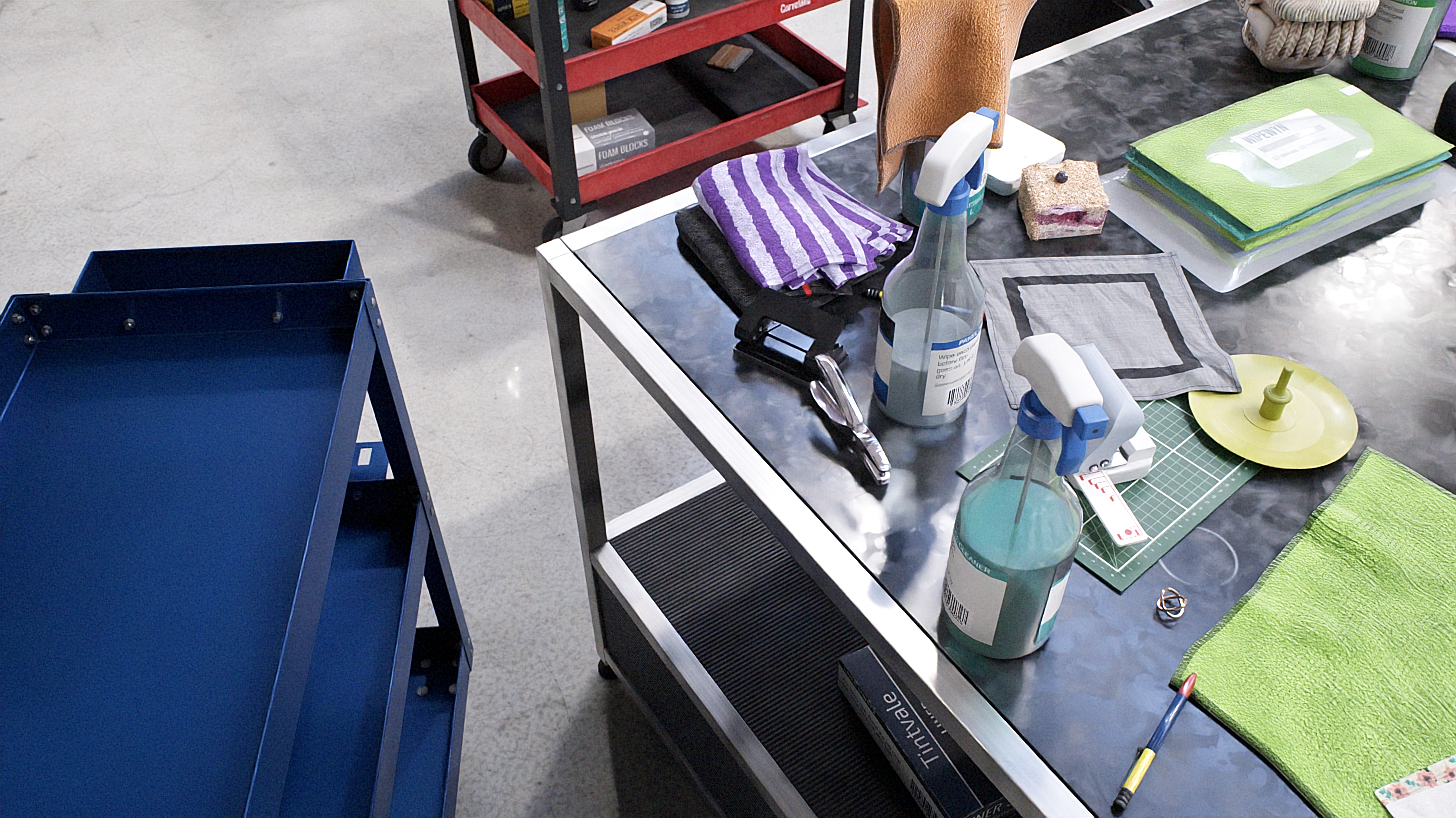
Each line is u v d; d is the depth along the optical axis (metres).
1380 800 0.891
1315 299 1.286
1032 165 1.379
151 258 1.442
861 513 1.090
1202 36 1.668
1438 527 1.068
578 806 1.778
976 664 0.980
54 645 1.093
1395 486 1.100
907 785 1.440
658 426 2.306
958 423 1.166
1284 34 1.522
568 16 2.581
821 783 1.453
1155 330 1.253
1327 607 1.011
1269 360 1.205
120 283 1.465
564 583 2.055
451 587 1.699
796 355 1.215
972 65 1.229
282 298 1.353
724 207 1.313
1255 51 1.608
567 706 1.892
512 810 1.774
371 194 2.830
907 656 0.986
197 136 3.004
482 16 2.505
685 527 1.726
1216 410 1.165
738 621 1.614
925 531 1.075
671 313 1.280
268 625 1.105
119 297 1.336
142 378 1.331
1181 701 0.942
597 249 1.355
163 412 1.295
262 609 1.118
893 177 1.346
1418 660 0.975
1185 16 1.706
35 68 3.236
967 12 1.200
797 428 1.163
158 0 3.491
